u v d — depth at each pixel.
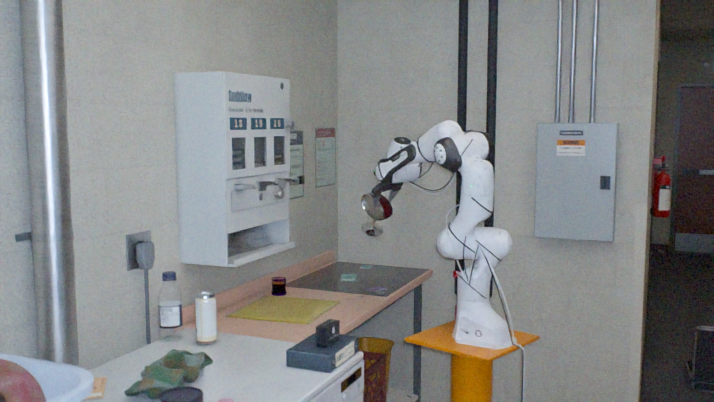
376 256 3.646
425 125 3.470
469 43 3.343
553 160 3.144
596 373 3.266
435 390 3.592
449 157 2.309
